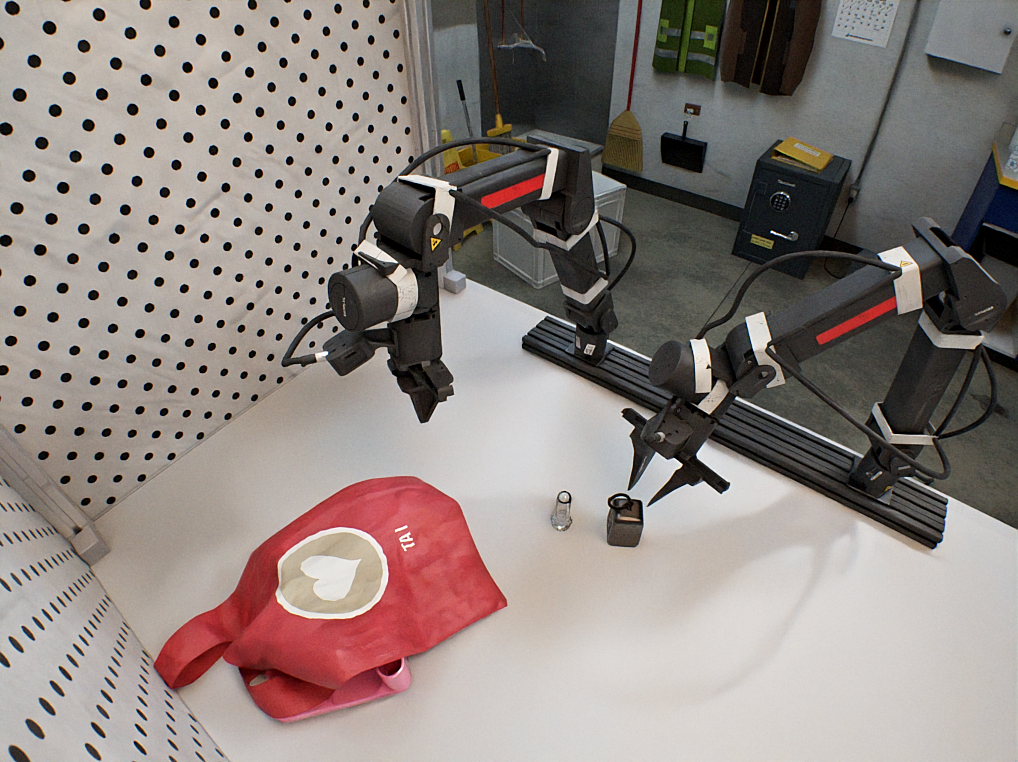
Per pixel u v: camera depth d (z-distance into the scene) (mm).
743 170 3103
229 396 912
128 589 697
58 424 679
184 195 705
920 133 2382
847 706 574
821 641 636
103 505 783
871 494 757
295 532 687
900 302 524
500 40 3166
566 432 911
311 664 536
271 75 730
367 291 500
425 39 886
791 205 2633
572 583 713
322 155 864
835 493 790
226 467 860
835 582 695
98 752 288
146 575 715
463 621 644
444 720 587
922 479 802
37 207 558
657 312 2602
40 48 490
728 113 2965
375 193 994
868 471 747
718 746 555
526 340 1049
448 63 2929
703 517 783
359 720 586
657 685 611
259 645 562
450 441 899
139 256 688
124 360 729
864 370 2280
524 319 1142
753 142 2970
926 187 2500
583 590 705
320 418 940
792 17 2386
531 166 594
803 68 2497
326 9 749
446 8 2734
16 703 245
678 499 807
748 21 2523
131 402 762
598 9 3057
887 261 524
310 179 865
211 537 764
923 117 2333
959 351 560
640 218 3331
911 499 753
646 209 3425
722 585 702
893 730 547
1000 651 597
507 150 3066
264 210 820
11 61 473
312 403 968
